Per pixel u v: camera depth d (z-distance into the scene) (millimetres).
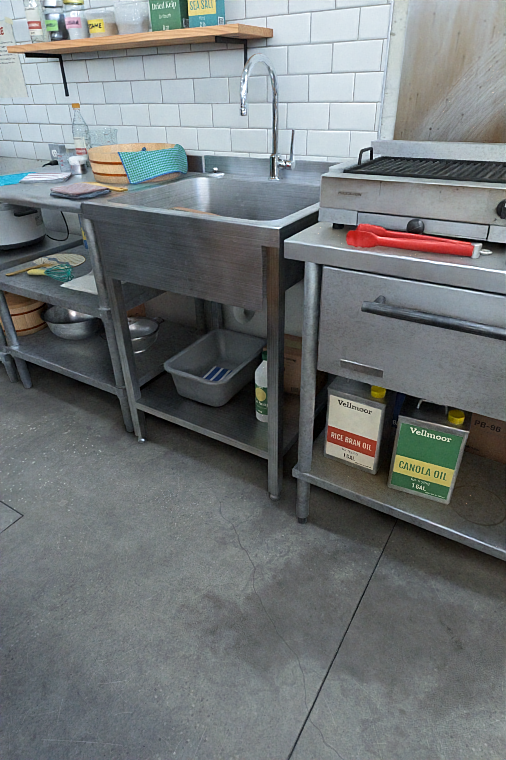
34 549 1424
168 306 2278
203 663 1132
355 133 1475
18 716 1043
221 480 1659
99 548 1423
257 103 1596
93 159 1642
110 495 1608
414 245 891
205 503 1568
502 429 1330
